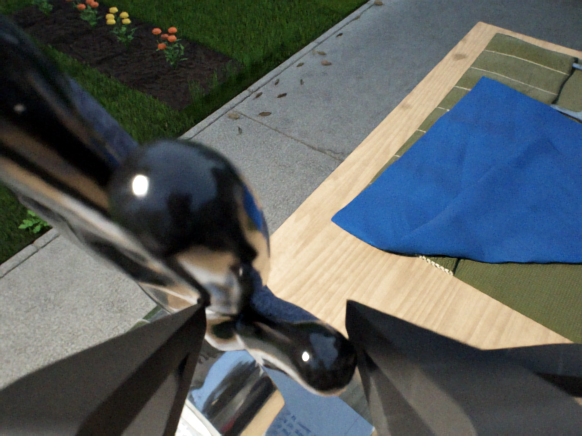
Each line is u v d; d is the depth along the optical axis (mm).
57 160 64
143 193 53
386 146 639
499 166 595
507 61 774
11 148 59
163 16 2675
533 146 615
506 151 621
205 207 54
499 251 512
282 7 2767
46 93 59
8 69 53
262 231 70
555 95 714
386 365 107
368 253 518
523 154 606
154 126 2003
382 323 116
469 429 69
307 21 2664
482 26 870
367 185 586
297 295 482
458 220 526
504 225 537
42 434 66
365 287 489
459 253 501
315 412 404
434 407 81
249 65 2248
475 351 95
